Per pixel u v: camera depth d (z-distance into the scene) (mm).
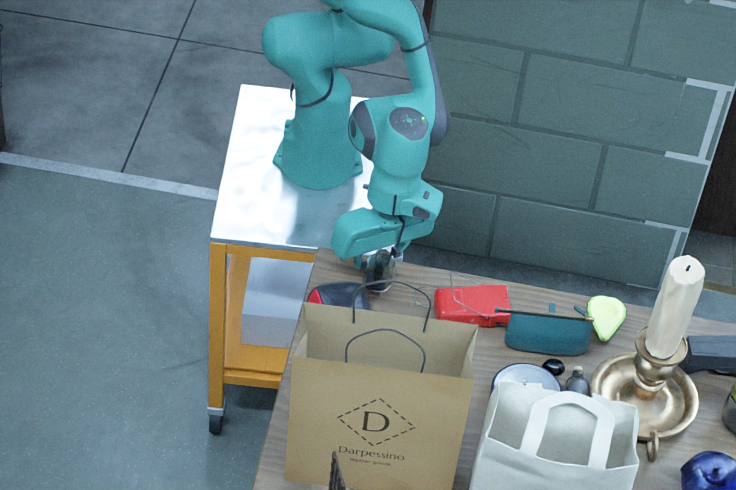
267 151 3239
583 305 2869
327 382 2343
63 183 3993
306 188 3179
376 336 2423
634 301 3952
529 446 2348
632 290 3976
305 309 2389
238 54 4413
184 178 4055
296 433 2441
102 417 3516
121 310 3732
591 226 3855
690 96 3517
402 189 2679
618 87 3528
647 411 2685
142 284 3795
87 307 3726
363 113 2683
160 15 4492
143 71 4319
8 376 3560
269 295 3388
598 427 2375
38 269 3788
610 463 2538
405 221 2788
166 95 4263
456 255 3985
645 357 2580
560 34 3442
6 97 4186
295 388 2359
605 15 3387
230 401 3590
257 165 3207
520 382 2693
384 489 2534
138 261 3844
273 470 2544
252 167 3202
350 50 2942
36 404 3517
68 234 3876
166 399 3572
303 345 2349
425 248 3988
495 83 3570
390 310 2806
